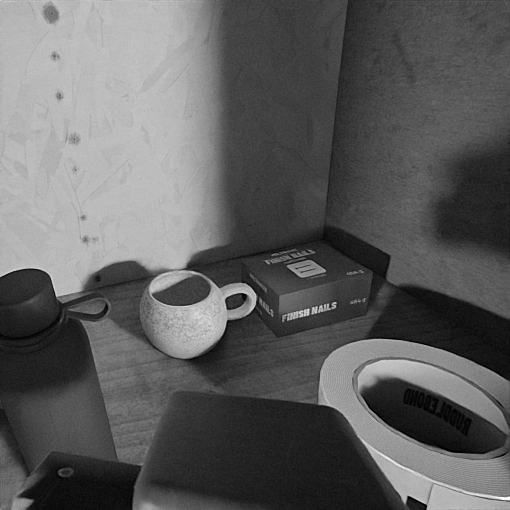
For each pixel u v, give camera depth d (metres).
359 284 0.431
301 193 0.579
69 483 0.083
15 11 0.438
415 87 0.410
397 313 0.449
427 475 0.234
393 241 0.479
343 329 0.441
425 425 0.320
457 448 0.304
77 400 0.252
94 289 0.604
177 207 0.566
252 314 0.489
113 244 0.580
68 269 0.589
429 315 0.439
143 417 0.385
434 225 0.421
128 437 0.368
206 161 0.541
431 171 0.411
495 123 0.346
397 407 0.327
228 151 0.538
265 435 0.059
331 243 0.599
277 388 0.387
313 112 0.528
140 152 0.524
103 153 0.519
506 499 0.220
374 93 0.461
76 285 0.603
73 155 0.516
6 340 0.237
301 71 0.503
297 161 0.556
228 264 0.599
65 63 0.467
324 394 0.290
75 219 0.555
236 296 0.527
